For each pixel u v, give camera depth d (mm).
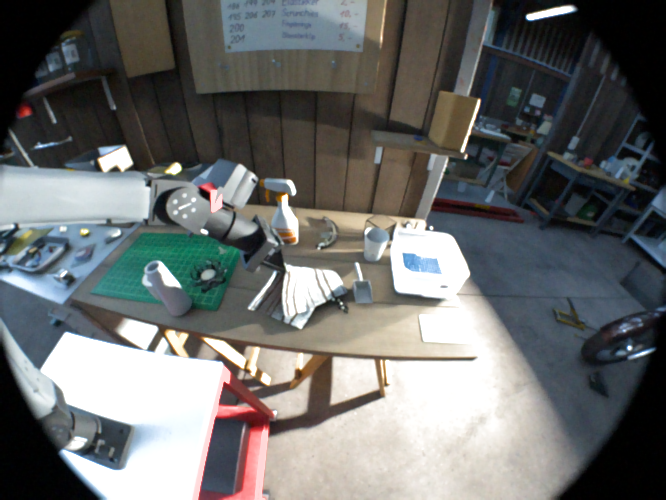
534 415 853
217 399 348
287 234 671
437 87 567
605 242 2251
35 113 607
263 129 700
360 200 861
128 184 189
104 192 171
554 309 1377
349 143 728
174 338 783
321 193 854
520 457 713
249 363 857
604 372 961
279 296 513
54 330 1010
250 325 484
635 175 1774
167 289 427
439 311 537
